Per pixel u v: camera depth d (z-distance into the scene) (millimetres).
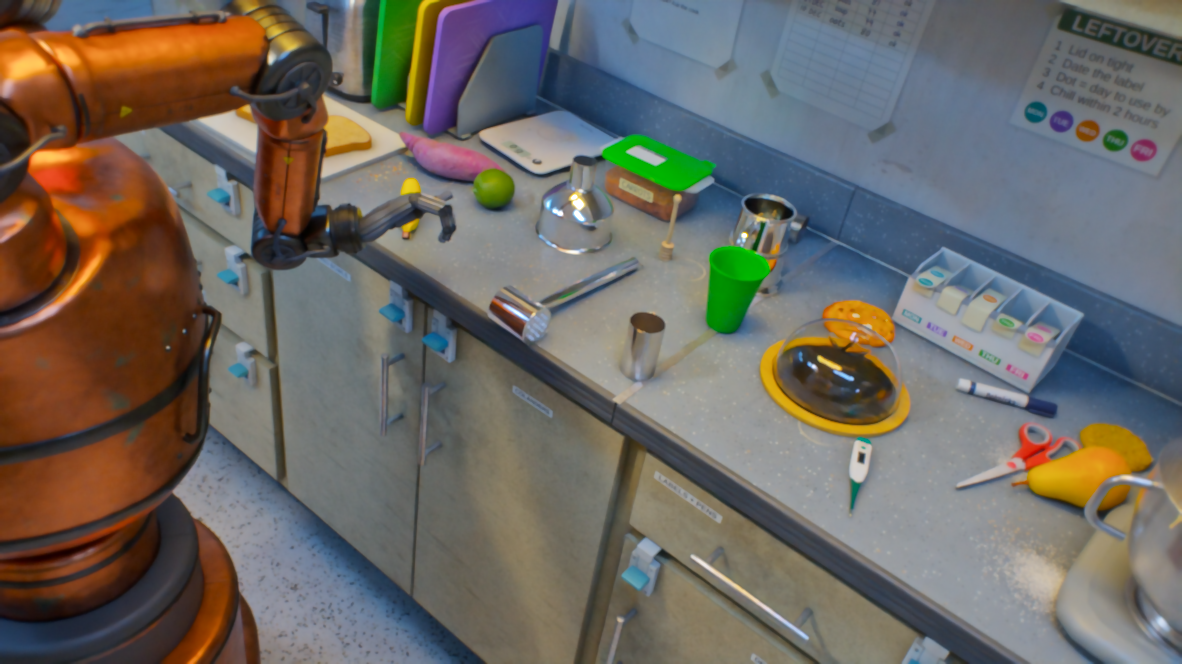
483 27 1609
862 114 1496
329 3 1665
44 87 749
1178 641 940
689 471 1143
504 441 1419
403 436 1604
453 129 1701
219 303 1842
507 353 1281
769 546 1148
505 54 1679
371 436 1674
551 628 1543
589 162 1438
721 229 1569
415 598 1814
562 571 1458
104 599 1199
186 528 1311
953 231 1457
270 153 1067
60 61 764
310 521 2115
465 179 1559
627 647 1426
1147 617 966
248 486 2171
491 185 1476
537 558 1488
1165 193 1278
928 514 1100
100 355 916
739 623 1240
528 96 1788
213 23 889
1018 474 1179
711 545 1214
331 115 1635
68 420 927
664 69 1700
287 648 1863
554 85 1848
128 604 1207
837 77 1497
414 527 1707
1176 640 942
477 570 1623
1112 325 1362
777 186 1617
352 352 1600
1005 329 1297
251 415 1957
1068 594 993
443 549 1670
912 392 1283
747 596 1146
